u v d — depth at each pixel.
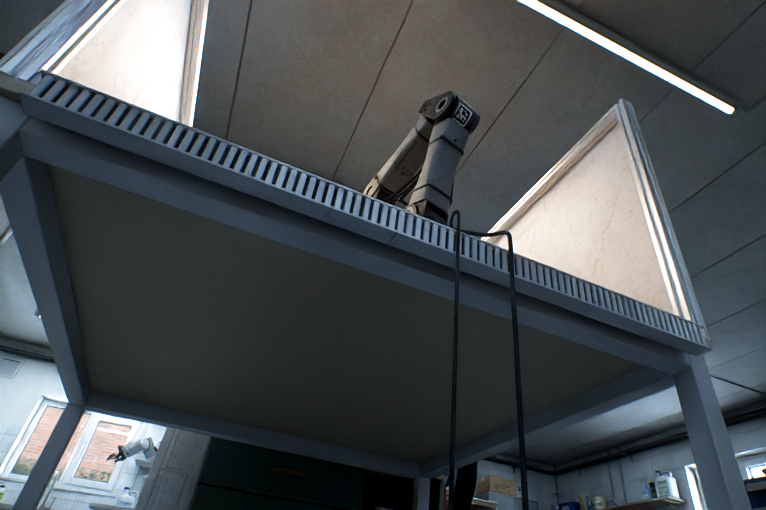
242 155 0.578
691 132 2.294
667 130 2.297
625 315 0.738
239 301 0.844
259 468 1.510
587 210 1.289
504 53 2.065
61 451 1.203
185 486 1.748
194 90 1.337
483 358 0.935
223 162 0.564
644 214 1.090
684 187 2.568
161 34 1.010
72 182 0.634
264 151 2.631
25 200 0.609
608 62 2.056
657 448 5.443
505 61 2.094
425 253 0.648
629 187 1.166
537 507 5.963
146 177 0.556
